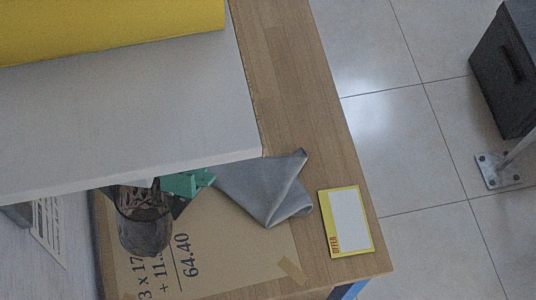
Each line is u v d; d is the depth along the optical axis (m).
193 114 0.462
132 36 0.477
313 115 1.081
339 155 1.047
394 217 1.842
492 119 2.013
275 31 1.163
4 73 0.472
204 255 0.957
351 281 0.958
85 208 0.973
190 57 0.485
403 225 1.831
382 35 2.154
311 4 2.207
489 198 1.882
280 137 1.059
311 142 1.056
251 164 1.026
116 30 0.466
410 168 1.919
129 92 0.468
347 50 2.119
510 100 1.888
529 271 1.780
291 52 1.142
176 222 0.980
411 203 1.865
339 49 2.119
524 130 1.919
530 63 1.740
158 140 0.450
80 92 0.467
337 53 2.111
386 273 0.964
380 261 0.964
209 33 0.497
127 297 0.923
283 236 0.976
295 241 0.974
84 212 0.959
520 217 1.857
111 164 0.440
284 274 0.948
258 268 0.951
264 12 1.183
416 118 2.004
